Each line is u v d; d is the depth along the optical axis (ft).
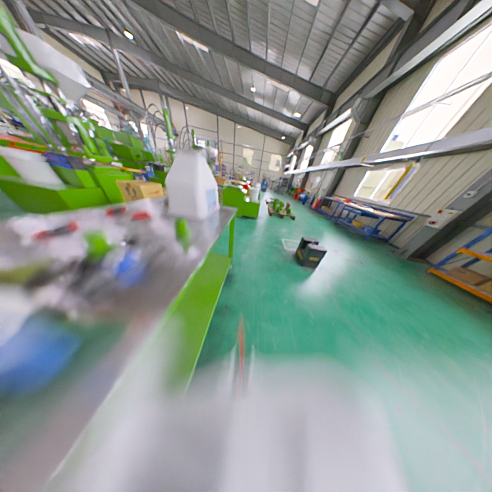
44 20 32.704
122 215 2.169
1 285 0.909
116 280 1.087
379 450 0.222
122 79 36.373
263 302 4.106
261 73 24.699
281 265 6.097
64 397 0.572
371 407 2.528
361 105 16.215
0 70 4.338
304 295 4.681
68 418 0.539
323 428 0.238
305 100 31.412
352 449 0.217
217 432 0.227
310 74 24.582
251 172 65.107
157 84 46.665
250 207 11.189
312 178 31.851
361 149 17.596
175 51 31.129
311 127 38.551
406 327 4.278
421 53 10.839
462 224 8.129
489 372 3.582
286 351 3.040
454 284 7.447
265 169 64.236
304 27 18.553
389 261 8.729
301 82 25.350
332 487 0.198
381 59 17.309
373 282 6.206
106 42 33.419
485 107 8.602
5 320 0.681
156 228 1.985
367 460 0.212
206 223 2.511
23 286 0.942
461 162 8.976
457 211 7.592
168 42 29.424
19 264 0.961
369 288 5.738
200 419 0.281
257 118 49.084
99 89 30.600
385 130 14.670
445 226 8.524
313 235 10.775
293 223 12.983
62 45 38.700
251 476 0.208
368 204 15.073
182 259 1.459
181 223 1.710
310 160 32.429
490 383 3.360
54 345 0.525
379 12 15.537
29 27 23.882
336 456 0.209
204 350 2.786
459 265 8.292
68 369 0.636
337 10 16.257
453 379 3.248
